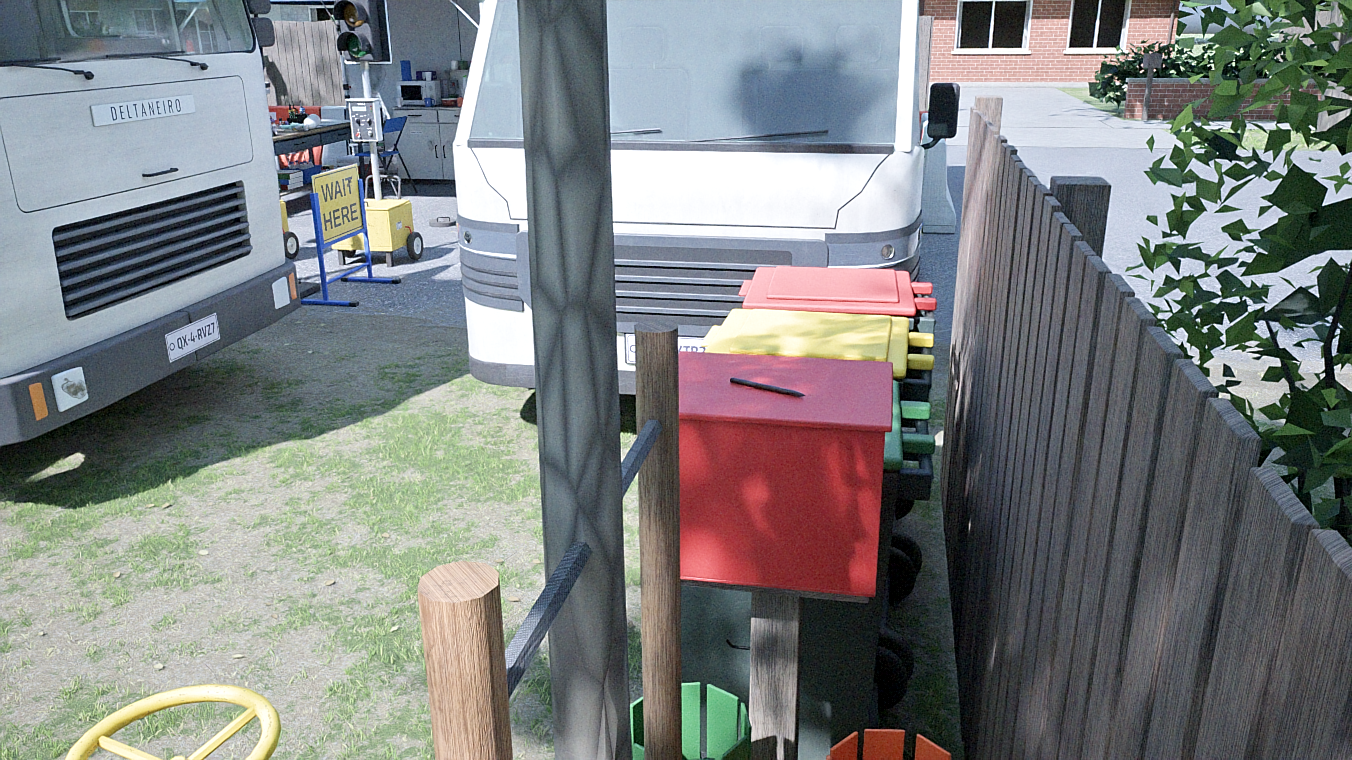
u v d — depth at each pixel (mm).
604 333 904
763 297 3258
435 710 694
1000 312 2344
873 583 1708
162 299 4506
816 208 3986
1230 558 807
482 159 4241
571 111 828
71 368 3962
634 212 4132
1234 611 761
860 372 1841
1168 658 920
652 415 1245
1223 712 772
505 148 4245
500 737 705
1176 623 902
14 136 3696
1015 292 2128
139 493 4144
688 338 4251
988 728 2152
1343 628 588
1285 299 3248
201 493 4154
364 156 11626
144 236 4460
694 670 2365
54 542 3771
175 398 5219
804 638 2279
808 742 2385
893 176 3942
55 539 3786
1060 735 1405
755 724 1974
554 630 1003
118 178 4183
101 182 4097
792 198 3999
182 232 4602
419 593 668
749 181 4029
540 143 841
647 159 4117
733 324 2976
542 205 859
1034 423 1769
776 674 1927
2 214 3674
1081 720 1263
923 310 3355
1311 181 2564
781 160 4019
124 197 4222
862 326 2893
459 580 681
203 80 4671
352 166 7131
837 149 3984
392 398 5190
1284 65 2541
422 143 11694
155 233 4526
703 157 4080
